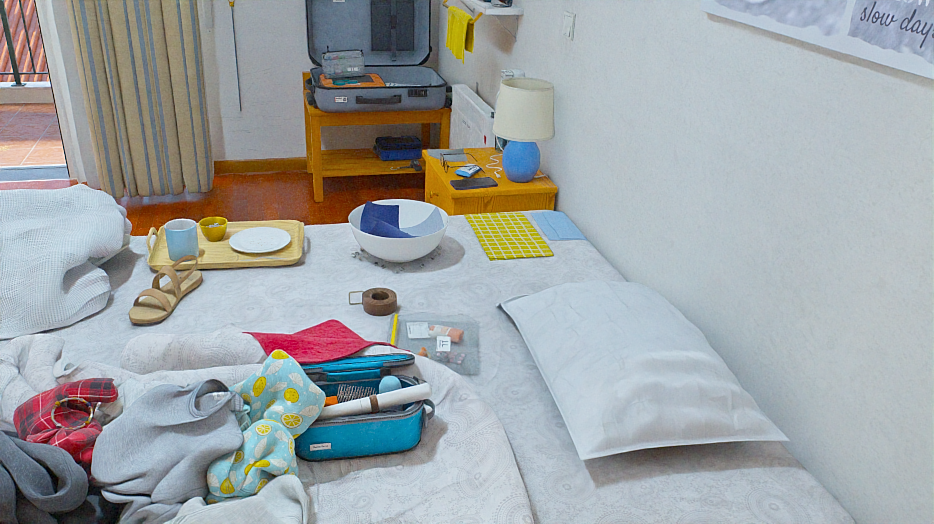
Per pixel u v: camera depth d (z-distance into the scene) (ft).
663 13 6.154
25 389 4.372
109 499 3.638
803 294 4.809
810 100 4.613
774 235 5.036
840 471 4.614
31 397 4.257
